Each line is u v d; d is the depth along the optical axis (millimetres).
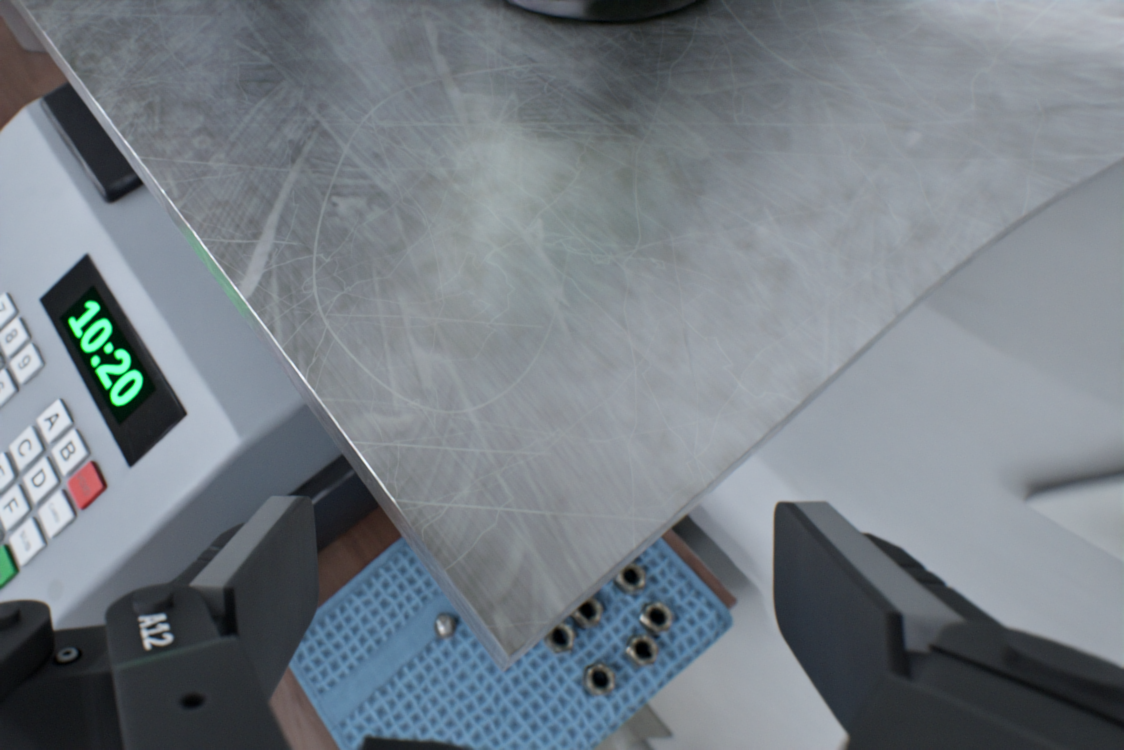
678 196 171
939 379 295
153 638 84
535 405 150
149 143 206
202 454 397
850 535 98
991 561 333
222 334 426
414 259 173
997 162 163
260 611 106
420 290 168
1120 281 230
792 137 175
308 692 506
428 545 139
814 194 166
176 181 197
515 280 166
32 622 89
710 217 167
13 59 927
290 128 201
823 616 96
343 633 522
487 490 143
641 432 144
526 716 478
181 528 410
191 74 219
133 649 82
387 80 205
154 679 67
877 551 92
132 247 470
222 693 64
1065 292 240
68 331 461
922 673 68
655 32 199
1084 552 298
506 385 153
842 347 146
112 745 87
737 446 140
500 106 194
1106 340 242
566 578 133
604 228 169
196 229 188
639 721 1142
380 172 188
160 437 409
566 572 133
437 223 177
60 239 494
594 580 132
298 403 397
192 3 236
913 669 78
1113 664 72
